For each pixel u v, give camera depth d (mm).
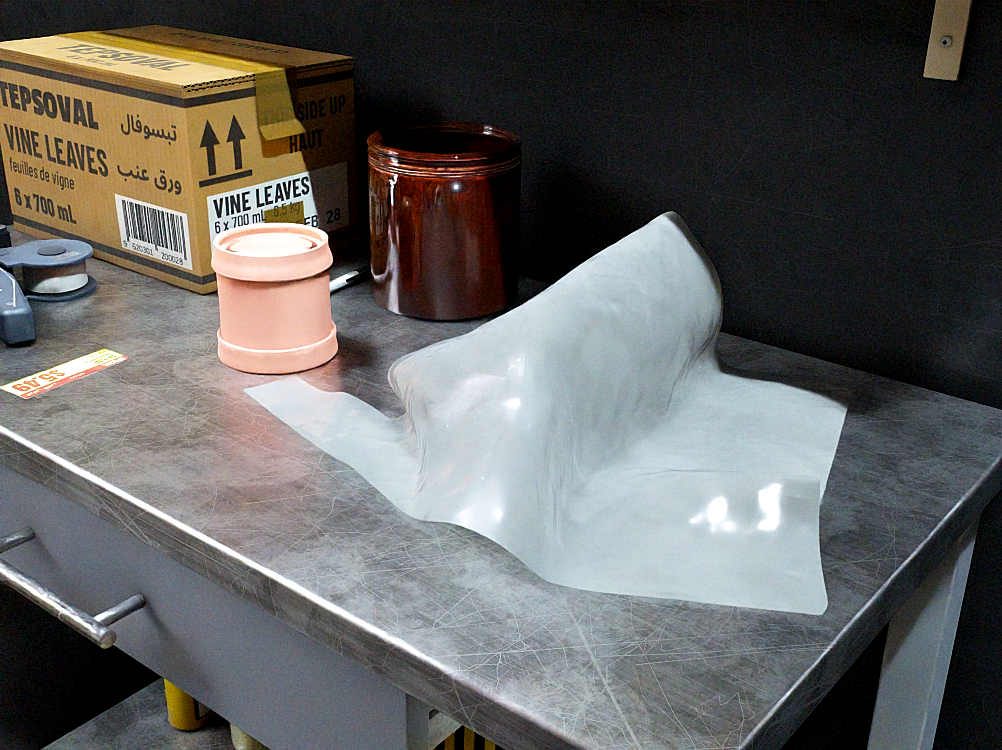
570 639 592
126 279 1063
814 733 1074
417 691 588
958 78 815
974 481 750
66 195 1109
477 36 1068
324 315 893
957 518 721
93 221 1096
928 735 924
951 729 983
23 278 1019
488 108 1086
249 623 692
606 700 550
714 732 532
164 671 778
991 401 874
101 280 1060
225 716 744
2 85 1118
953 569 848
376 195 968
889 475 755
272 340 872
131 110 1008
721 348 942
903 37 833
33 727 1536
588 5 985
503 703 549
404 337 951
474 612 611
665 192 994
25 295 1011
